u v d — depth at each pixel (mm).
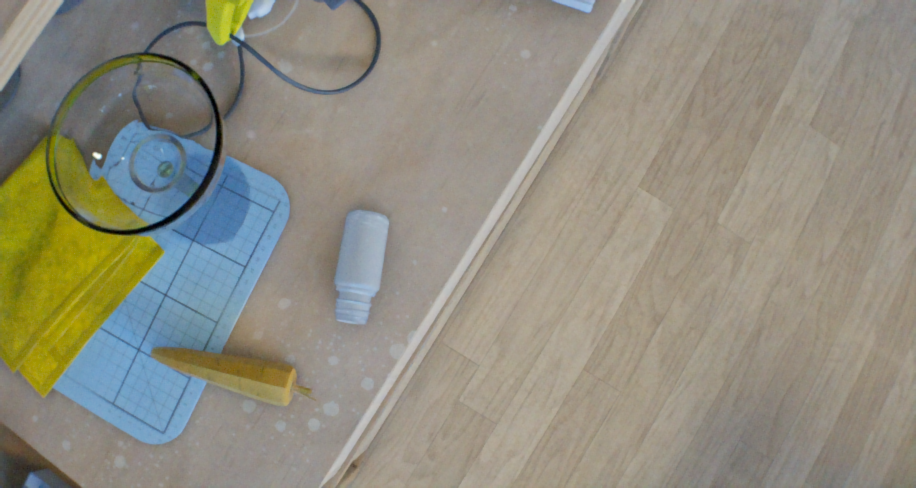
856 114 1542
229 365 601
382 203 649
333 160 654
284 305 636
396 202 649
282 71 665
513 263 1491
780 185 1517
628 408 1453
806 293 1486
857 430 1446
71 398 619
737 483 1432
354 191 650
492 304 1480
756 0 1578
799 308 1481
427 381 1458
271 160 653
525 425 1448
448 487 1430
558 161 1521
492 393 1456
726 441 1444
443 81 664
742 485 1431
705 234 1502
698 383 1460
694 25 1566
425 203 649
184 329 629
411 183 651
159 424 617
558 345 1469
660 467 1437
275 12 673
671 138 1529
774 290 1486
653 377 1461
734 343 1471
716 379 1461
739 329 1475
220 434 620
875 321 1478
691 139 1530
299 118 659
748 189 1516
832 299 1484
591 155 1523
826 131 1536
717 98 1543
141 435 616
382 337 633
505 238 1498
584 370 1463
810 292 1486
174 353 607
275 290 638
